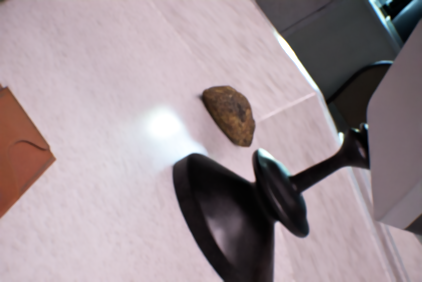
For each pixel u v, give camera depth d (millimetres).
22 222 443
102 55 688
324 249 866
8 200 431
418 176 88
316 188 935
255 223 680
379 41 4885
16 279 411
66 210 494
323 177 687
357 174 1044
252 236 675
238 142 902
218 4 951
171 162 701
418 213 92
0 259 408
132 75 730
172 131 747
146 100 728
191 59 941
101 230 521
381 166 98
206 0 942
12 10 575
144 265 549
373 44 4893
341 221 893
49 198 483
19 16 580
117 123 639
